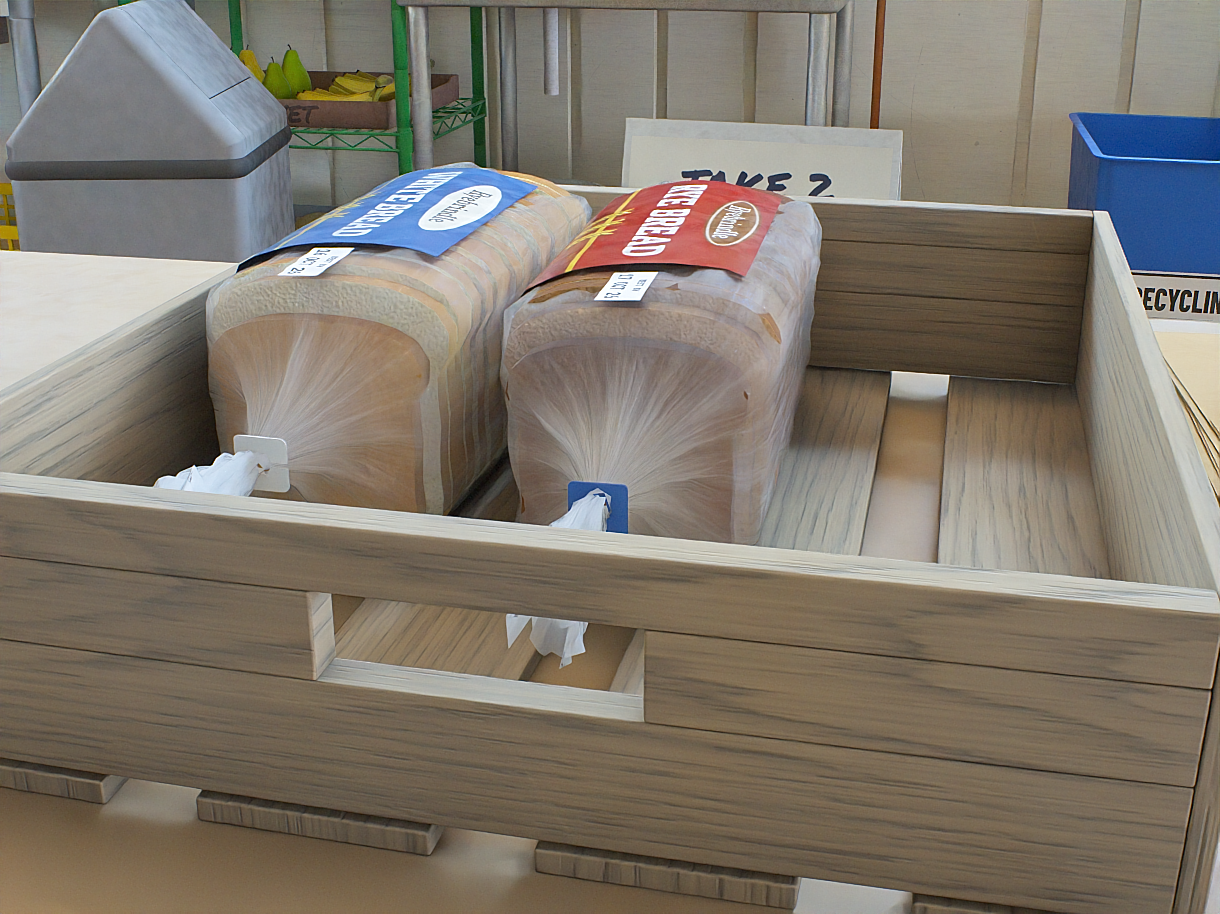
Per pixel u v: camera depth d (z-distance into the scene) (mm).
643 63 2954
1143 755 390
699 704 416
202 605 445
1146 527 522
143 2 2307
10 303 1060
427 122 2488
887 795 413
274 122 2448
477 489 711
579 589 412
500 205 736
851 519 677
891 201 845
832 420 799
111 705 468
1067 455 750
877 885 424
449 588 422
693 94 2953
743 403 570
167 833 470
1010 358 849
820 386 852
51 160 2239
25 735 481
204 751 465
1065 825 403
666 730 422
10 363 928
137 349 615
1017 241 824
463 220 697
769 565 400
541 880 448
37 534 451
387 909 435
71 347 959
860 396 836
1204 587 404
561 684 558
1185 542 440
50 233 2281
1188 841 396
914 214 833
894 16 2810
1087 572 624
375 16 3048
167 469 648
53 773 485
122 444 610
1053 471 730
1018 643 387
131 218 2270
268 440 567
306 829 466
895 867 420
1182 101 2740
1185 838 397
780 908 435
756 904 436
